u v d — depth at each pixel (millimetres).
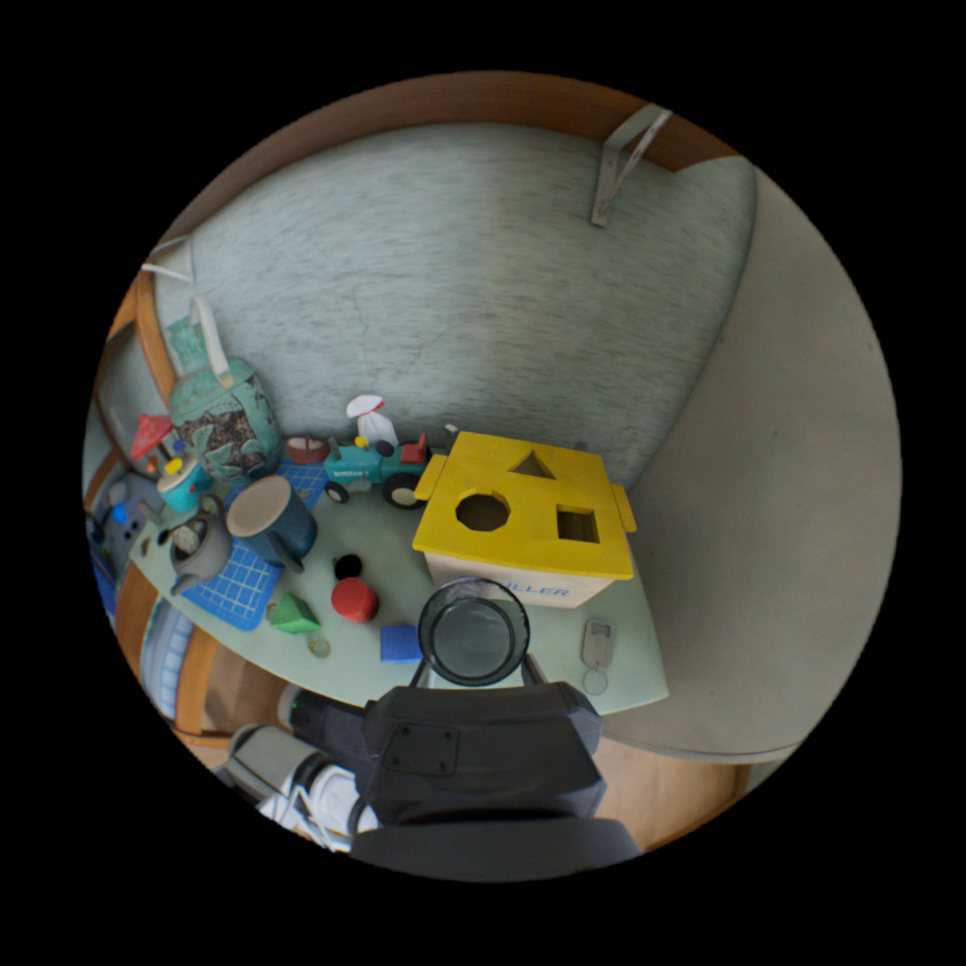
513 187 152
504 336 292
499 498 212
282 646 161
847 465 74
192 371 155
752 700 107
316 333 275
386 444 293
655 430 383
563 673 186
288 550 213
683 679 230
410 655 160
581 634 216
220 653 470
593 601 245
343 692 147
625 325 264
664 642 301
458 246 208
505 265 224
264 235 146
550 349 301
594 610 237
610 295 238
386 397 362
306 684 142
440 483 209
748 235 114
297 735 318
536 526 185
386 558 262
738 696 130
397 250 206
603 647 201
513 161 127
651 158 85
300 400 358
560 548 171
